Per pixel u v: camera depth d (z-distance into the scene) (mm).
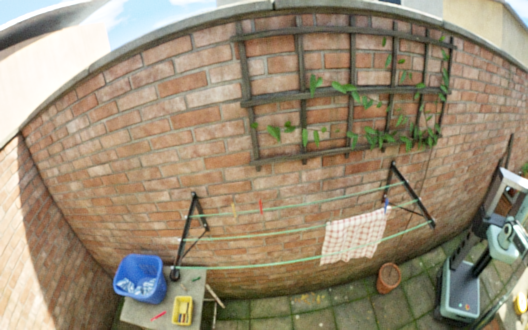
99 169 951
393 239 1367
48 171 951
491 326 358
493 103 732
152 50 675
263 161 922
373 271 1626
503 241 545
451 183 1096
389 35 626
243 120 852
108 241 1325
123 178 987
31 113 684
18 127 707
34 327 514
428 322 1073
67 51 1736
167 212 1119
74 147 876
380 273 1471
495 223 705
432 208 1217
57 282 944
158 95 780
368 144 894
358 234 837
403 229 1307
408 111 822
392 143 884
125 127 843
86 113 783
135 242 1292
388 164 984
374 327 1268
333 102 818
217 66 737
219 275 1481
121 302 1692
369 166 986
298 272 1493
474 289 867
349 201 1105
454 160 985
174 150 910
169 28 618
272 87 783
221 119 851
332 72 749
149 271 1354
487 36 1550
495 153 960
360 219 774
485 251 876
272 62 732
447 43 591
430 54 665
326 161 961
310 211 1134
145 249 1330
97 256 1468
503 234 558
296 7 605
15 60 832
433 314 1102
